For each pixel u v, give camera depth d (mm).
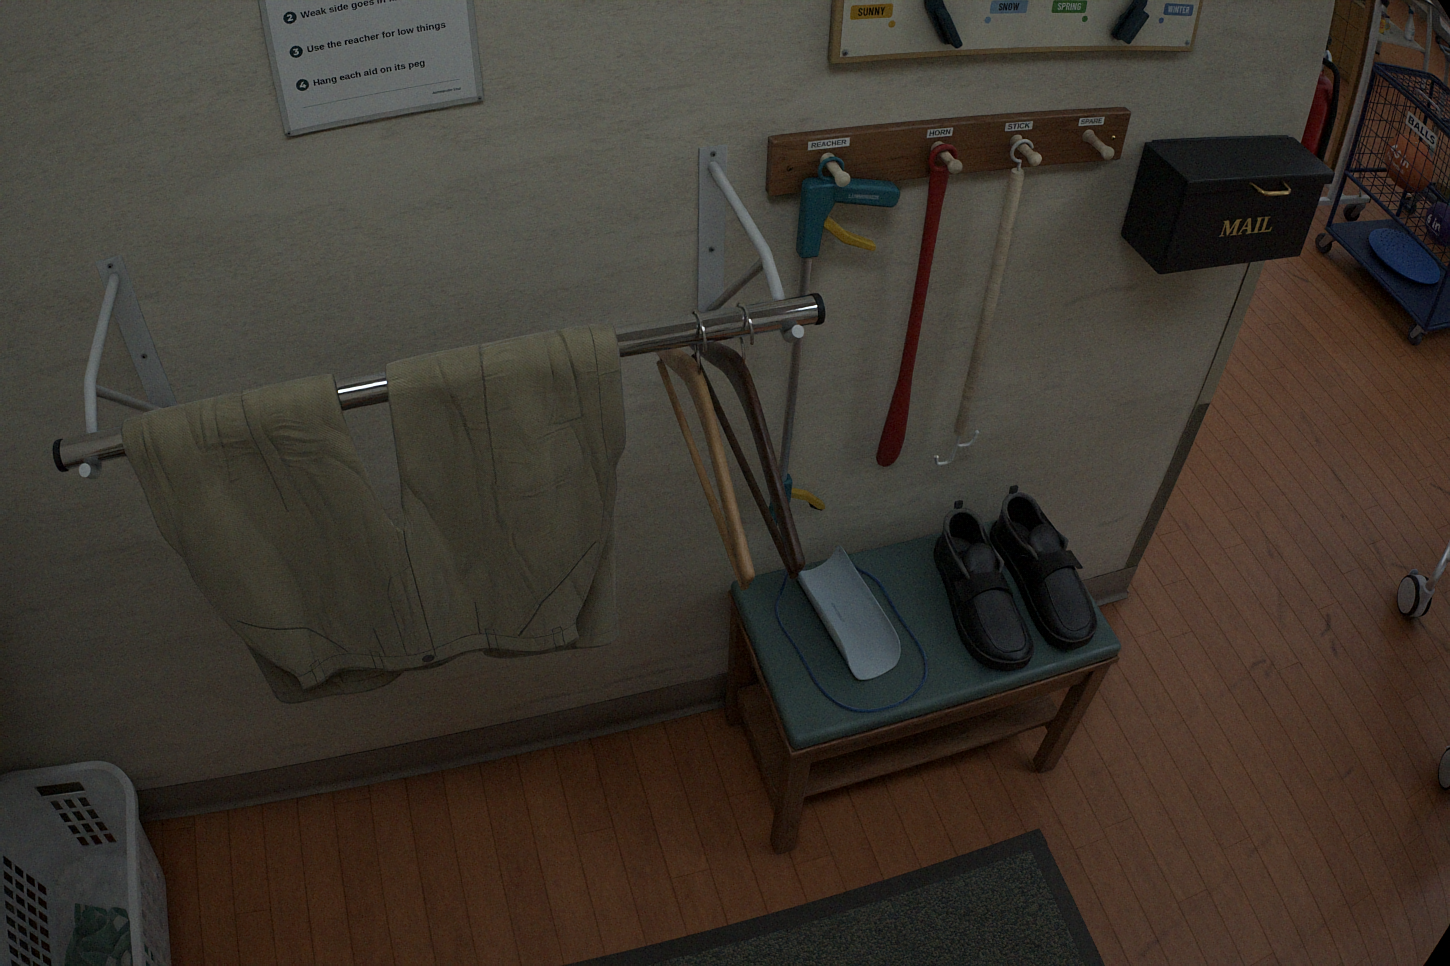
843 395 1628
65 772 1693
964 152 1340
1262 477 2610
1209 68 1355
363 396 1006
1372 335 3076
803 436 1668
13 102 937
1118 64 1317
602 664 1954
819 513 1816
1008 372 1697
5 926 1508
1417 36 5778
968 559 1730
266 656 1202
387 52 1054
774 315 1084
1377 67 2810
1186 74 1354
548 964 1765
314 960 1744
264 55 1016
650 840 1943
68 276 1113
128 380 1241
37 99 948
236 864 1869
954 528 1836
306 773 1950
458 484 1123
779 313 1085
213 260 1168
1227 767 2015
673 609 1893
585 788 2019
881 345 1575
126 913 1754
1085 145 1382
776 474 1091
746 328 1081
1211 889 1823
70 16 899
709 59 1174
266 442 1000
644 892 1868
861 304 1506
